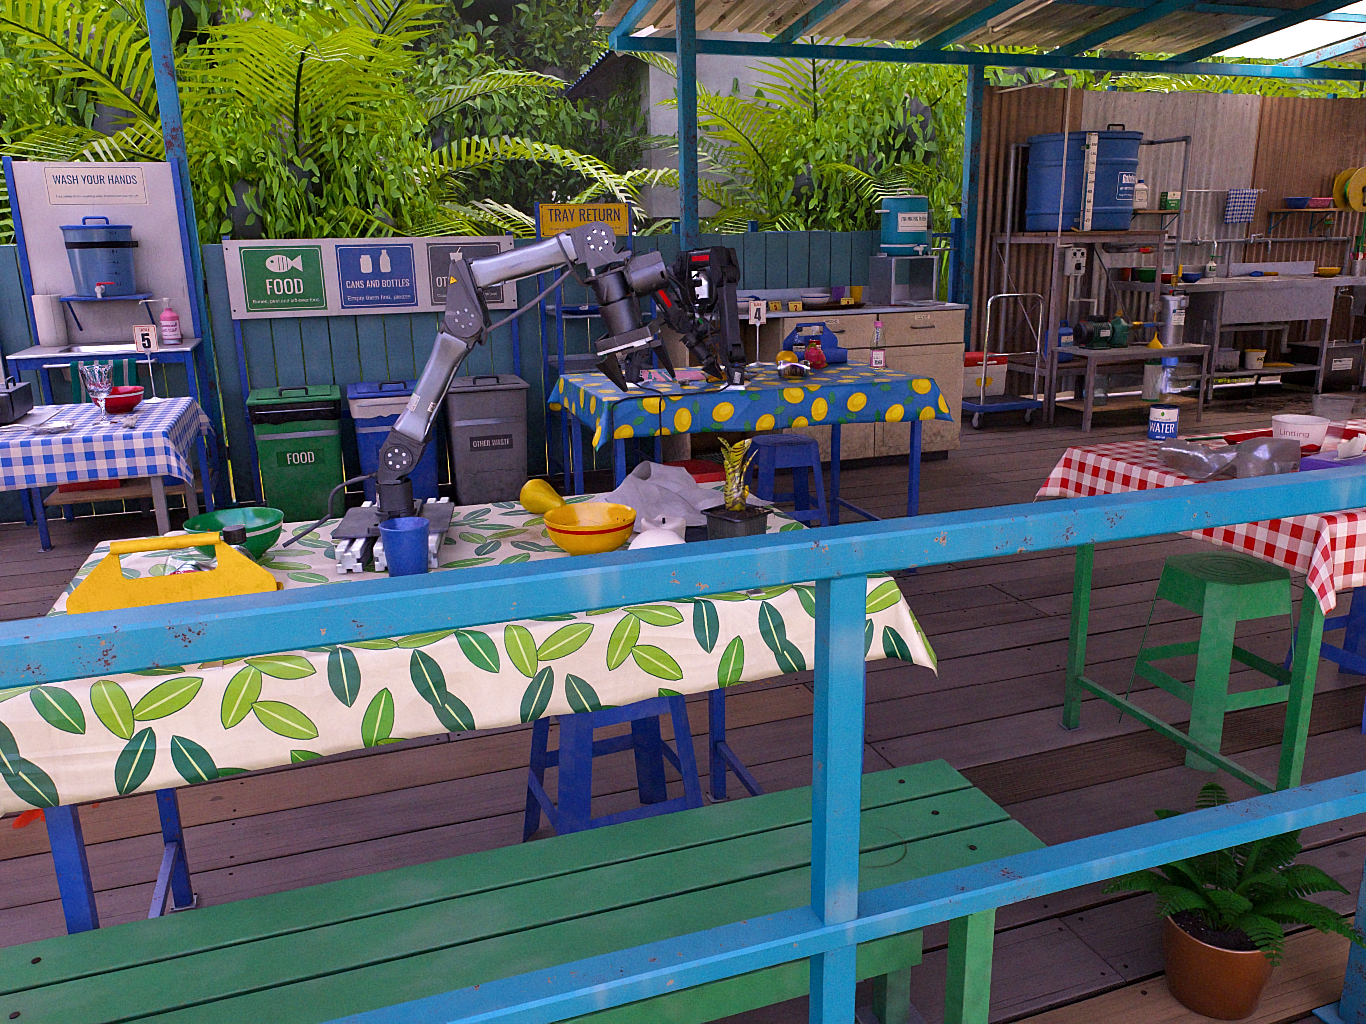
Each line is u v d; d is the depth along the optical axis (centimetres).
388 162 1009.5
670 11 620.2
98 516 496.2
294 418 458.7
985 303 744.4
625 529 169.6
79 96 1180.0
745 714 281.6
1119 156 665.2
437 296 515.9
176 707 129.1
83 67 945.0
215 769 131.7
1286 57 809.4
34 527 479.2
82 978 120.8
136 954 123.7
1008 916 197.2
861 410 365.5
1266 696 247.7
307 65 860.3
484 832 227.7
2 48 1155.1
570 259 169.9
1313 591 187.1
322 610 85.6
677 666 150.7
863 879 135.7
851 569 101.6
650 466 214.6
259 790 246.9
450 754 262.6
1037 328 763.9
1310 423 236.2
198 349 486.2
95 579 129.7
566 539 167.7
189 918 130.2
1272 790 210.8
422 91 1499.6
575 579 92.3
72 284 463.9
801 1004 175.4
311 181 986.9
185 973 120.4
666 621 149.2
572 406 379.4
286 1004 115.3
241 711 131.9
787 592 155.2
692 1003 142.7
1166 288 720.4
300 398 457.8
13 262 460.7
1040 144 682.5
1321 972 180.9
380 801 241.2
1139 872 172.2
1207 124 770.6
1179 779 244.6
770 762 256.8
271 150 928.9
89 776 127.1
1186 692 249.8
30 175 449.1
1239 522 117.3
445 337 171.4
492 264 169.4
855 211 1224.4
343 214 913.4
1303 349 798.6
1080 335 657.2
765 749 262.5
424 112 1158.1
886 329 548.2
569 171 1725.7
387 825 231.3
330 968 120.9
